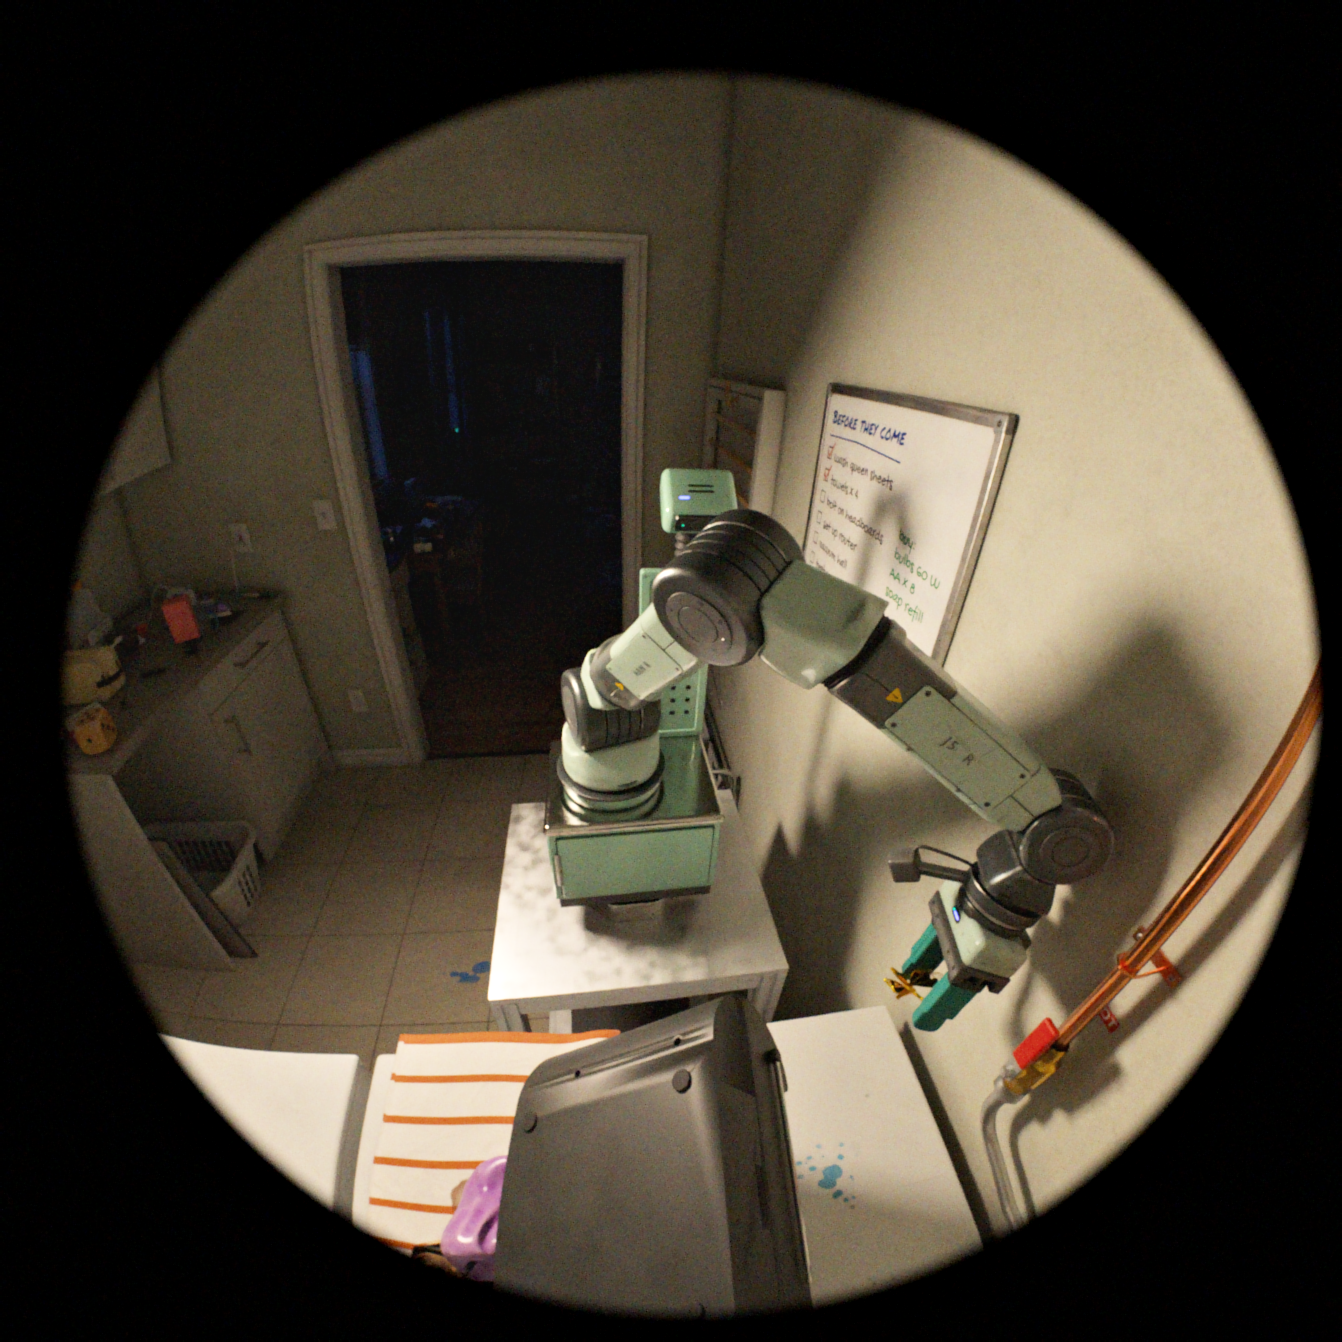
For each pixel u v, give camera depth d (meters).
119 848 1.252
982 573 0.576
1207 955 0.323
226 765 1.710
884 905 0.811
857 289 0.801
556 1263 0.355
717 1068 0.422
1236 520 0.303
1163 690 0.371
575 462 6.701
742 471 1.510
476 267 5.390
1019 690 0.528
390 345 3.530
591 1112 0.448
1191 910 0.314
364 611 2.110
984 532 0.565
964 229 0.536
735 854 1.033
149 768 1.665
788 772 1.235
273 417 1.680
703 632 0.425
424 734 2.563
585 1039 0.663
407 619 2.915
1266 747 0.291
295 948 1.702
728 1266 0.301
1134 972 0.354
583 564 5.012
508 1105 0.596
